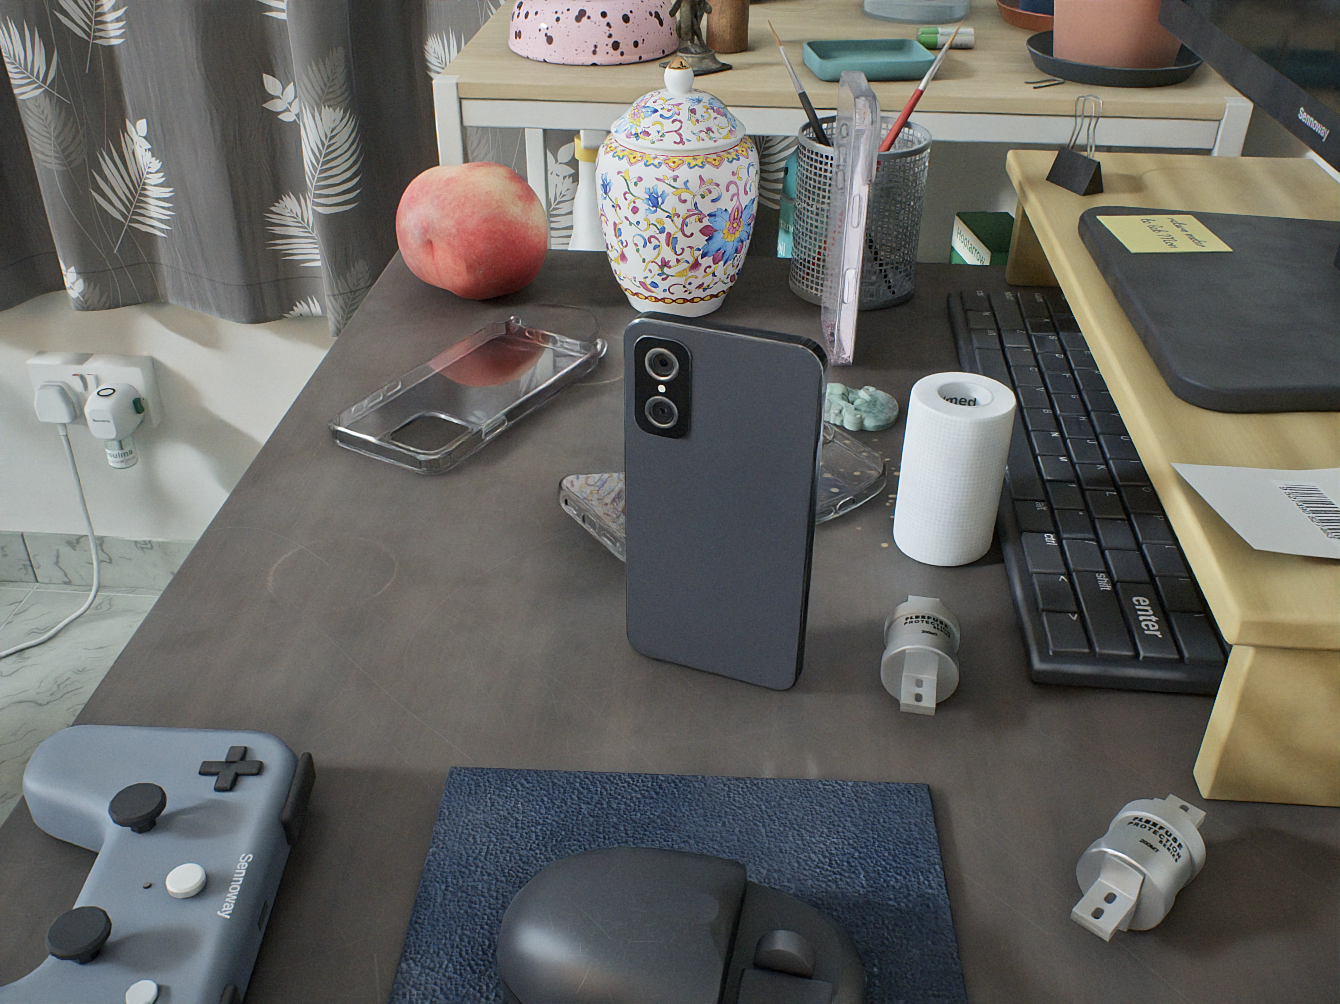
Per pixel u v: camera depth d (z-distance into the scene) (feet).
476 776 1.471
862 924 1.298
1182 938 1.298
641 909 1.160
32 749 4.952
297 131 4.467
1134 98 2.773
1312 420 1.649
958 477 1.762
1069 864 1.379
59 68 4.356
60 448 5.476
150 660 1.656
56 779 1.358
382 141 4.538
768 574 1.520
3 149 4.691
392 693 1.606
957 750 1.527
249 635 1.702
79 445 5.460
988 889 1.350
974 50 3.135
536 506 1.975
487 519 1.943
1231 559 1.382
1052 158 2.570
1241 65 2.063
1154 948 1.288
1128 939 1.297
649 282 2.494
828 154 2.462
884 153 2.433
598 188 2.468
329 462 2.083
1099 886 1.285
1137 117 2.783
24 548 5.758
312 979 1.249
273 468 2.065
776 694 1.609
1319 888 1.354
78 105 4.449
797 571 1.502
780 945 1.153
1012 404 1.749
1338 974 1.263
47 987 1.141
